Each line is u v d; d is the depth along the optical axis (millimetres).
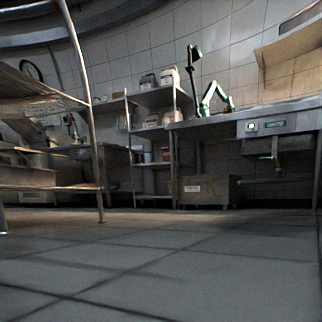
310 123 1712
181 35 2639
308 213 1659
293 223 1101
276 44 2079
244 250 575
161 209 2496
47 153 2905
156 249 599
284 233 821
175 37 2668
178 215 1677
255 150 1960
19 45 3465
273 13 2301
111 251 586
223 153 2694
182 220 1321
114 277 397
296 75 2280
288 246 614
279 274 399
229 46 2467
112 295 325
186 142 2846
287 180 2104
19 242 725
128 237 785
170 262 479
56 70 3369
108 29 2965
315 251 557
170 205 3099
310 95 2262
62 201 3278
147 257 522
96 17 2944
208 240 711
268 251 562
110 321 258
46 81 3510
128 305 294
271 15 2308
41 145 3249
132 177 2725
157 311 277
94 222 1267
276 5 2290
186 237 768
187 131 2320
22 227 1092
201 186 2234
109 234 854
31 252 590
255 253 544
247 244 645
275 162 2103
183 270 426
